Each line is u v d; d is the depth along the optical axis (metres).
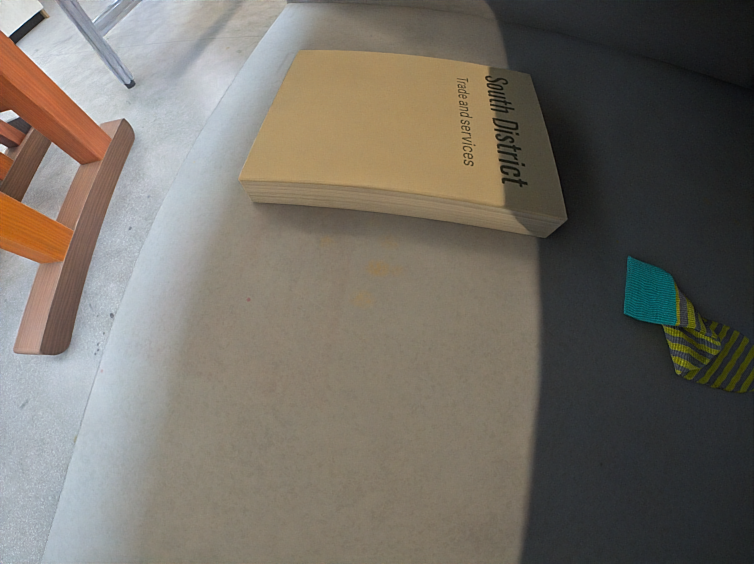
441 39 0.334
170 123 0.770
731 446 0.161
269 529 0.159
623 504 0.155
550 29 0.353
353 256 0.224
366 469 0.173
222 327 0.207
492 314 0.206
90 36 0.666
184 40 0.958
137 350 0.200
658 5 0.280
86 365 0.524
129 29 1.042
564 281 0.214
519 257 0.221
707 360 0.173
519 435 0.176
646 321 0.193
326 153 0.215
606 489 0.159
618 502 0.156
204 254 0.227
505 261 0.220
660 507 0.152
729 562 0.134
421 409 0.186
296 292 0.215
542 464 0.169
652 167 0.258
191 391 0.190
